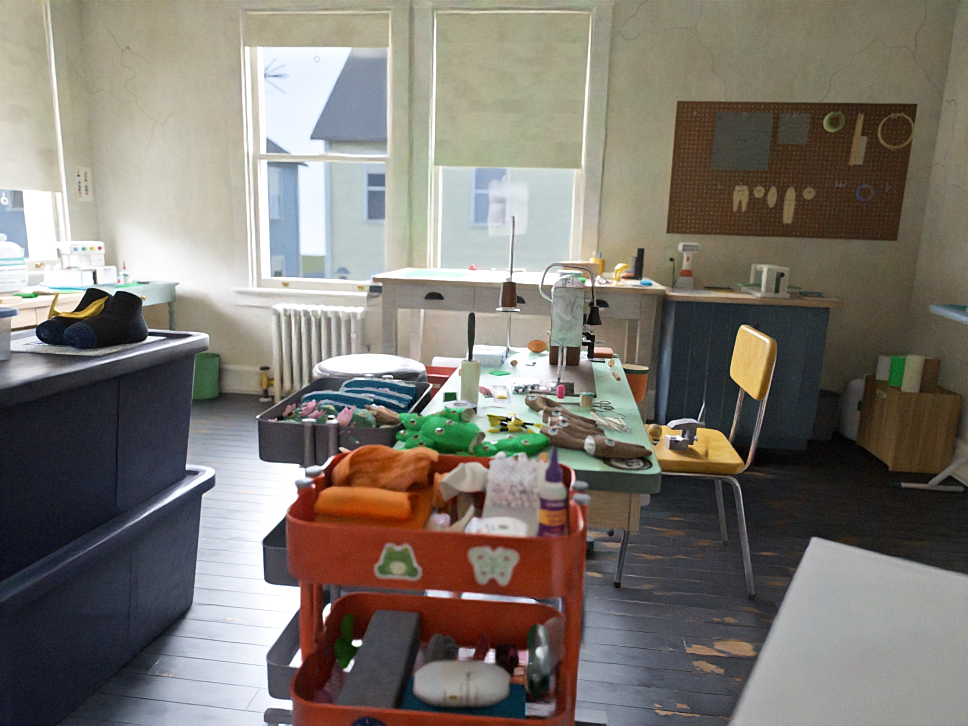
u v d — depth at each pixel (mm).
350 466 1120
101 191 4431
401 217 4206
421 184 4152
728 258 4034
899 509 2951
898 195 3834
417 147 4112
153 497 1817
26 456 1379
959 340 3449
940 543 2630
